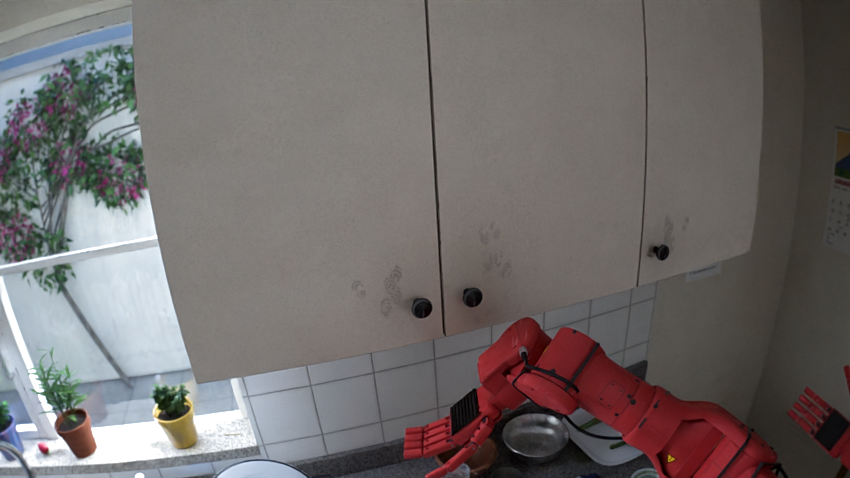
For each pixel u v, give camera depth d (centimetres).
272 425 107.5
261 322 66.5
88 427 94.5
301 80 59.4
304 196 63.8
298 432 110.4
